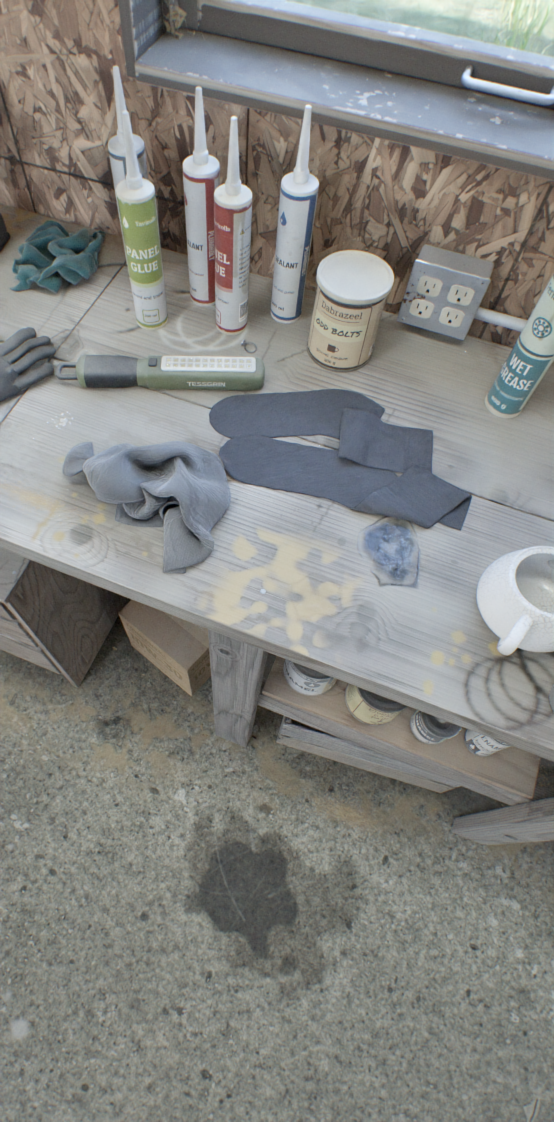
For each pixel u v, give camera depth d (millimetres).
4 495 809
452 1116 1248
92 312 971
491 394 875
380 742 1191
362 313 823
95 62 830
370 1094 1264
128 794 1533
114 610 1704
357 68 800
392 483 821
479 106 763
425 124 741
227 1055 1291
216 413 876
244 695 1128
